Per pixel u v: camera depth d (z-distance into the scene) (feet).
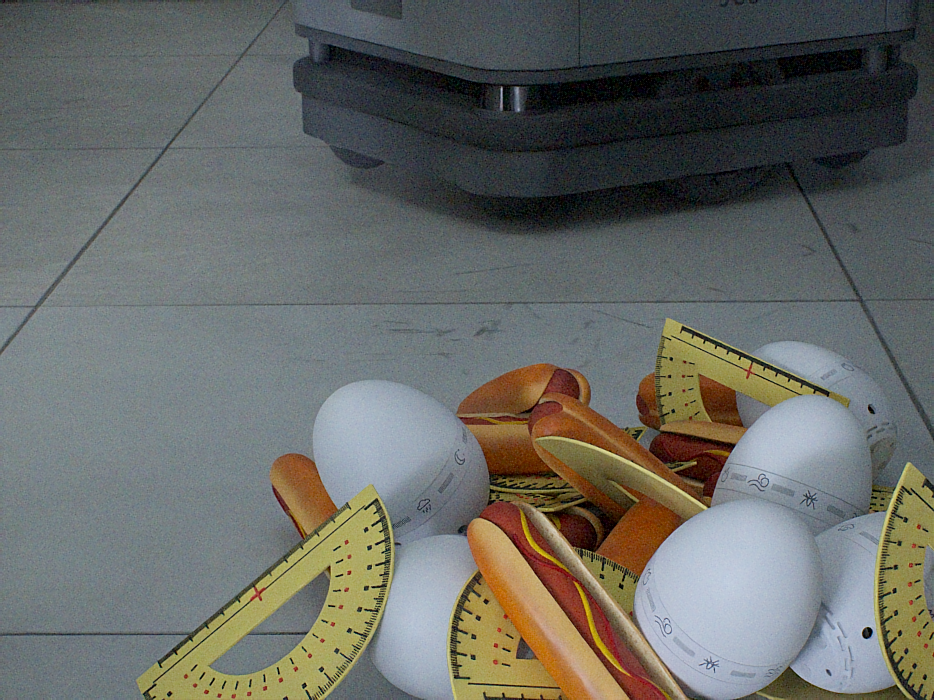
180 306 5.916
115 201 7.173
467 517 3.855
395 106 6.922
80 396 5.162
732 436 4.326
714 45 6.716
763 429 3.836
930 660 3.415
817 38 6.914
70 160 7.828
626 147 6.661
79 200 7.195
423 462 3.778
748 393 4.419
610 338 5.564
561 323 5.704
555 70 6.459
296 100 8.934
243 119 8.545
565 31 6.432
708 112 6.755
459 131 6.610
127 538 4.283
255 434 4.876
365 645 3.351
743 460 3.822
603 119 6.562
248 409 5.048
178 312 5.858
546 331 5.634
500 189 6.575
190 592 4.019
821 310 5.789
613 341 5.538
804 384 4.319
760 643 3.280
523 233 6.664
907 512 3.324
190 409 5.055
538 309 5.837
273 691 3.397
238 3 11.822
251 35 10.680
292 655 3.416
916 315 5.723
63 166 7.728
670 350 4.572
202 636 3.540
